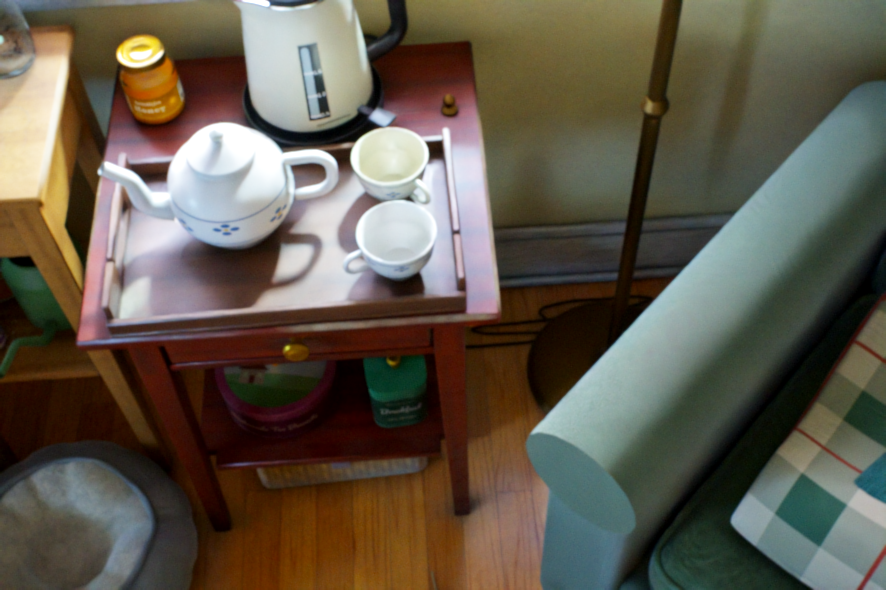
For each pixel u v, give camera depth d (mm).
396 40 1432
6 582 1616
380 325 1273
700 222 1934
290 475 1778
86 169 1578
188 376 1941
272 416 1582
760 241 1297
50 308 1591
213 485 1644
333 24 1301
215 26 1534
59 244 1354
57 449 1735
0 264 1620
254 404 1591
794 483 1239
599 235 1945
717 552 1295
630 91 1683
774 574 1274
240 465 1620
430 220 1268
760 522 1256
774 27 1596
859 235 1343
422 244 1299
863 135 1386
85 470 1704
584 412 1183
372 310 1262
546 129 1739
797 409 1398
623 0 1540
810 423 1298
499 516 1775
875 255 1530
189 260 1321
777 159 1828
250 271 1309
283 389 1604
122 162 1354
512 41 1588
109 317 1249
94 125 1532
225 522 1745
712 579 1279
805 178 1354
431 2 1523
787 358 1423
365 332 1343
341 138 1404
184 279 1306
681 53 1626
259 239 1292
